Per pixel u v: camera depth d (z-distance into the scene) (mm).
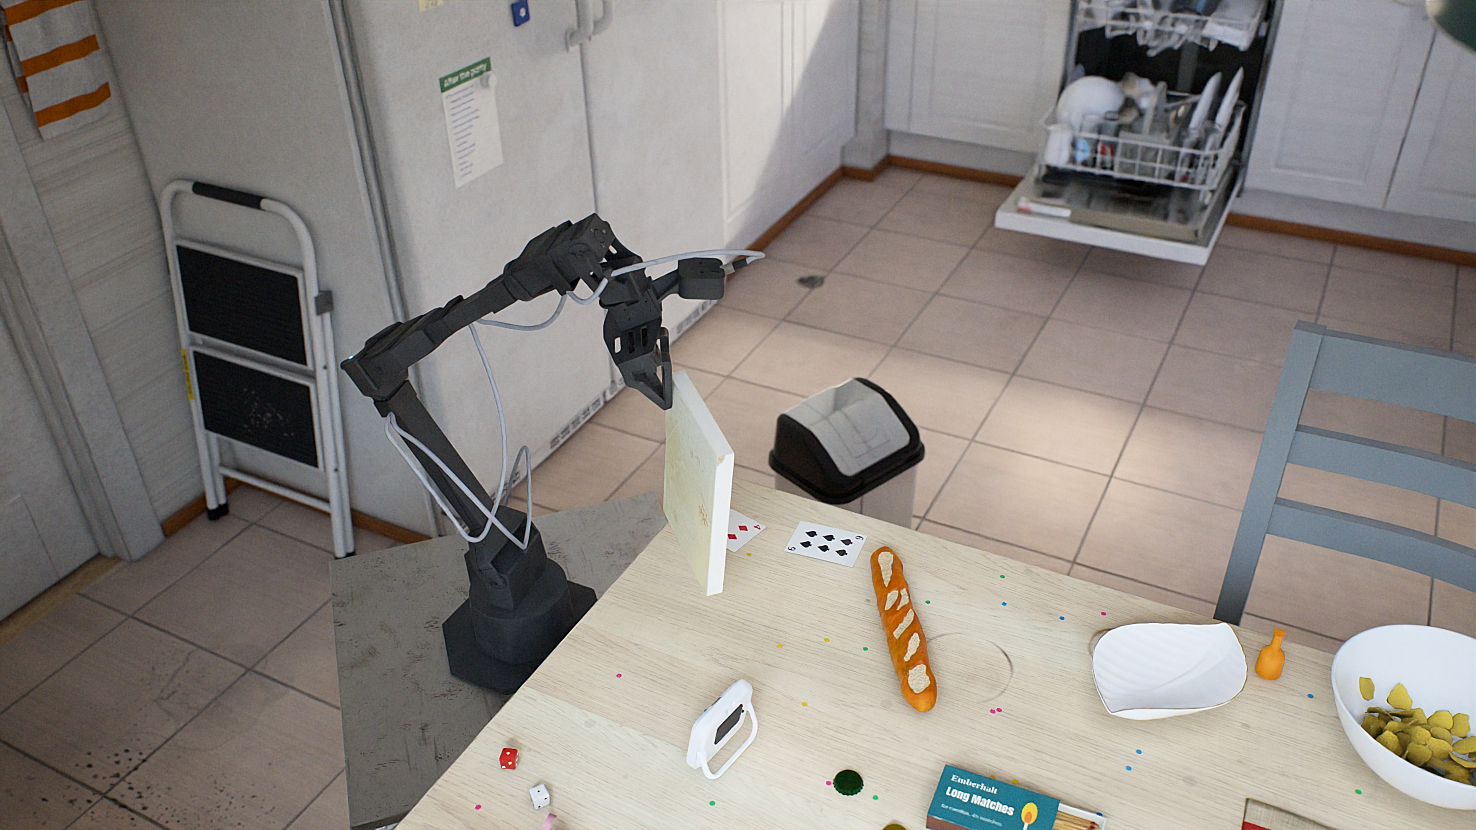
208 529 2739
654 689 1313
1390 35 3393
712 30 3030
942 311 3497
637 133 2834
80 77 2207
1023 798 1160
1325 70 3514
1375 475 1544
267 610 2515
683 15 2889
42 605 2534
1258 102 3687
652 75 2830
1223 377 3176
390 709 1492
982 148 4198
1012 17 3852
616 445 2978
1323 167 3650
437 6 2138
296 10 2035
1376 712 1228
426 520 2615
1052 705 1283
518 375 2641
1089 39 3988
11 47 2112
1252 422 3004
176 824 2077
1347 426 2981
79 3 2179
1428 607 2452
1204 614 2448
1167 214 3437
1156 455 2898
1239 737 1243
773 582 1452
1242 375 3182
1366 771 1204
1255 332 3363
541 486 2846
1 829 2076
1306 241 3819
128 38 2268
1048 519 2708
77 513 2590
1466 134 3431
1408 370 1473
